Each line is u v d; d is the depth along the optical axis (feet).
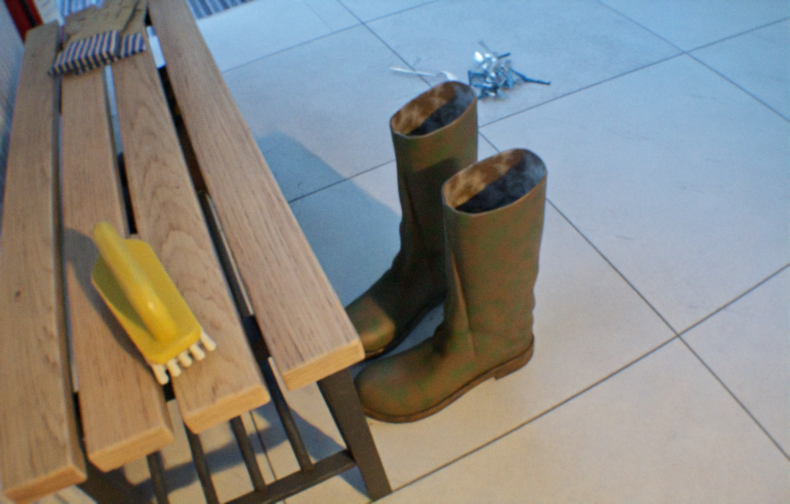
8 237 2.042
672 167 4.091
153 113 2.479
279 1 6.679
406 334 3.355
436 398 2.987
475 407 3.043
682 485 2.620
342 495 2.793
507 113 4.691
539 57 5.221
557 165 4.219
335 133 4.750
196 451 2.485
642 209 3.847
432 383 2.944
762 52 5.039
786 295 3.256
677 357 3.091
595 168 4.159
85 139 2.421
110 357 1.620
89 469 1.753
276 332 1.626
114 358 1.617
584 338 3.246
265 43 5.974
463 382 3.027
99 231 1.567
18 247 1.995
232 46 6.032
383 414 2.988
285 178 4.439
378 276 3.705
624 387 3.016
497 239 2.393
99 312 1.740
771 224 3.636
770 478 2.563
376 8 6.226
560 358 3.180
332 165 4.480
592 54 5.187
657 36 5.332
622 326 3.267
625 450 2.784
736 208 3.764
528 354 3.111
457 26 5.757
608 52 5.191
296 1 6.614
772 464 2.608
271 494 2.381
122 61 2.886
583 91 4.806
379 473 2.586
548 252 3.689
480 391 3.102
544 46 5.346
